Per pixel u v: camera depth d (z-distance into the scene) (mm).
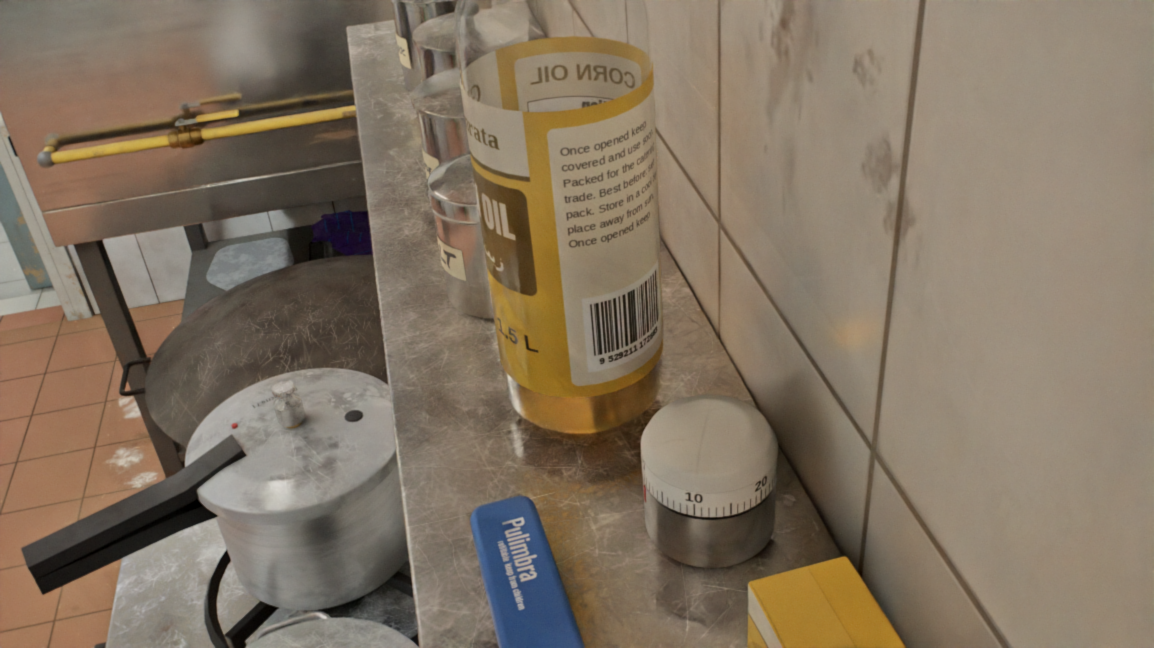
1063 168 283
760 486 477
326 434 1192
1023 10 287
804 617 379
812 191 460
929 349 379
